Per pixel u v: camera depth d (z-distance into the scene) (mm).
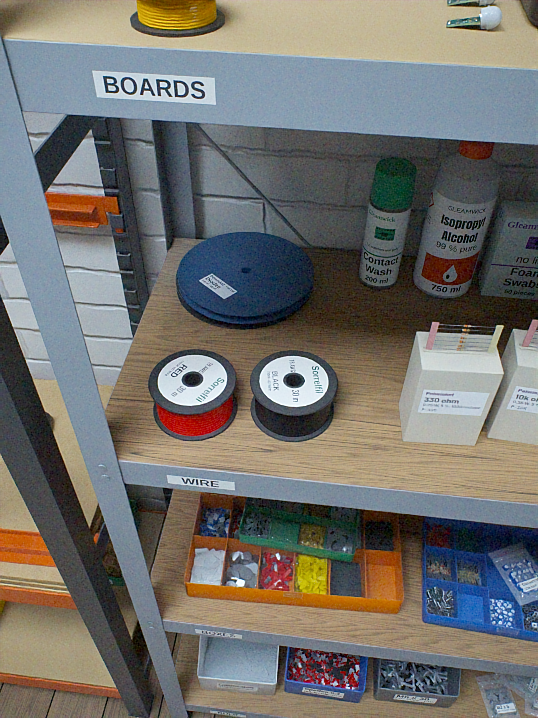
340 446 644
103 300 1044
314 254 882
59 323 496
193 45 340
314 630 905
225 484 634
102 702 1305
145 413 672
